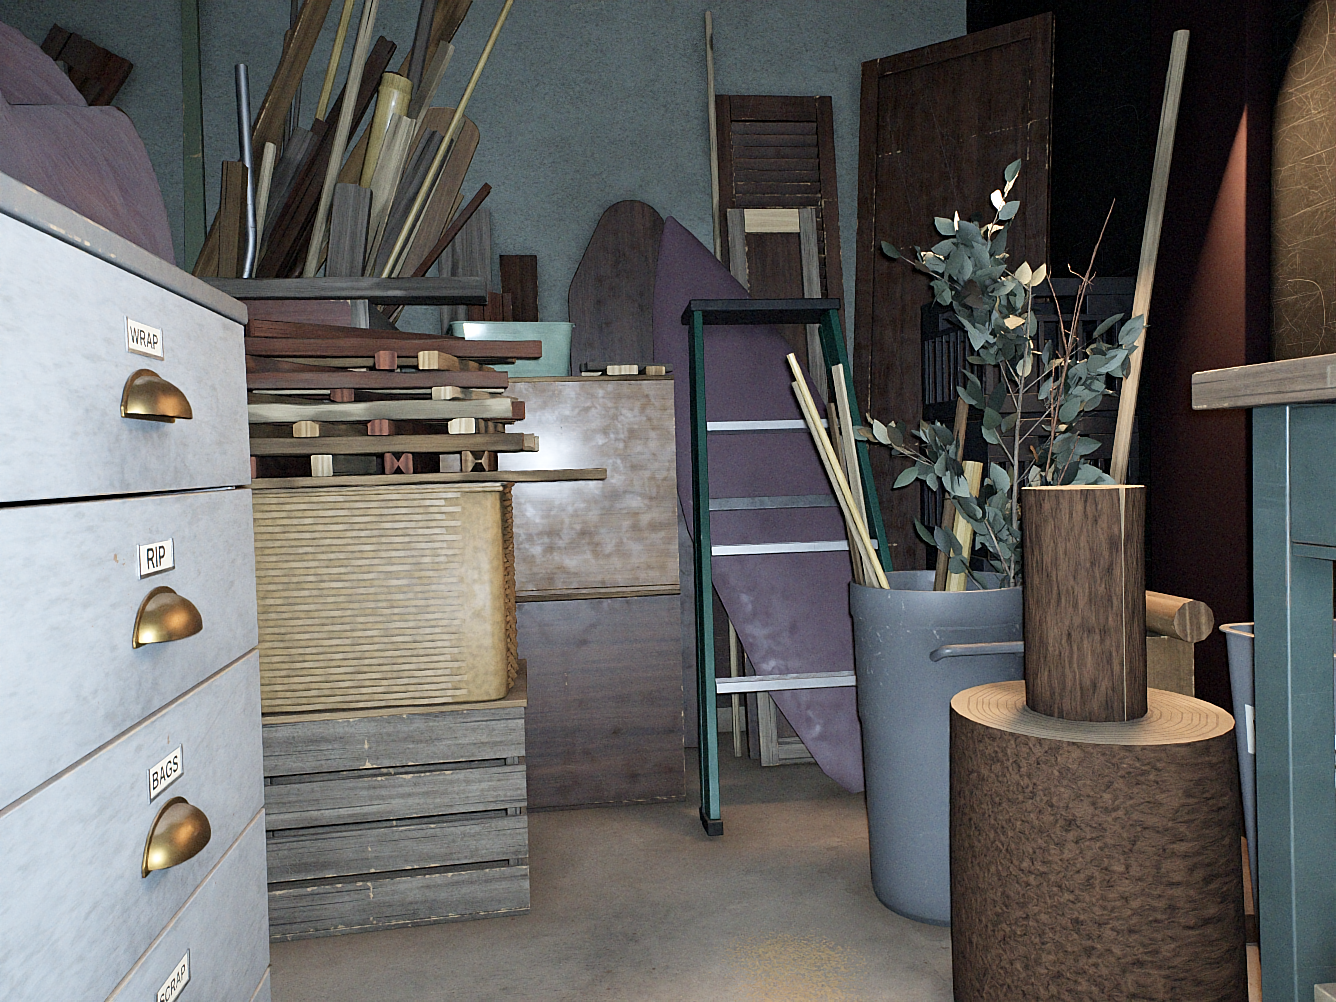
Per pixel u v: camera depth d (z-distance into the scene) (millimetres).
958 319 1723
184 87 2535
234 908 964
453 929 1681
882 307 2714
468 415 1689
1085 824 1208
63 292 657
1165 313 2050
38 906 602
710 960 1552
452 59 2679
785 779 2400
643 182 2755
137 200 867
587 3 2719
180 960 824
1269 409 1039
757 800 2260
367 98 2323
